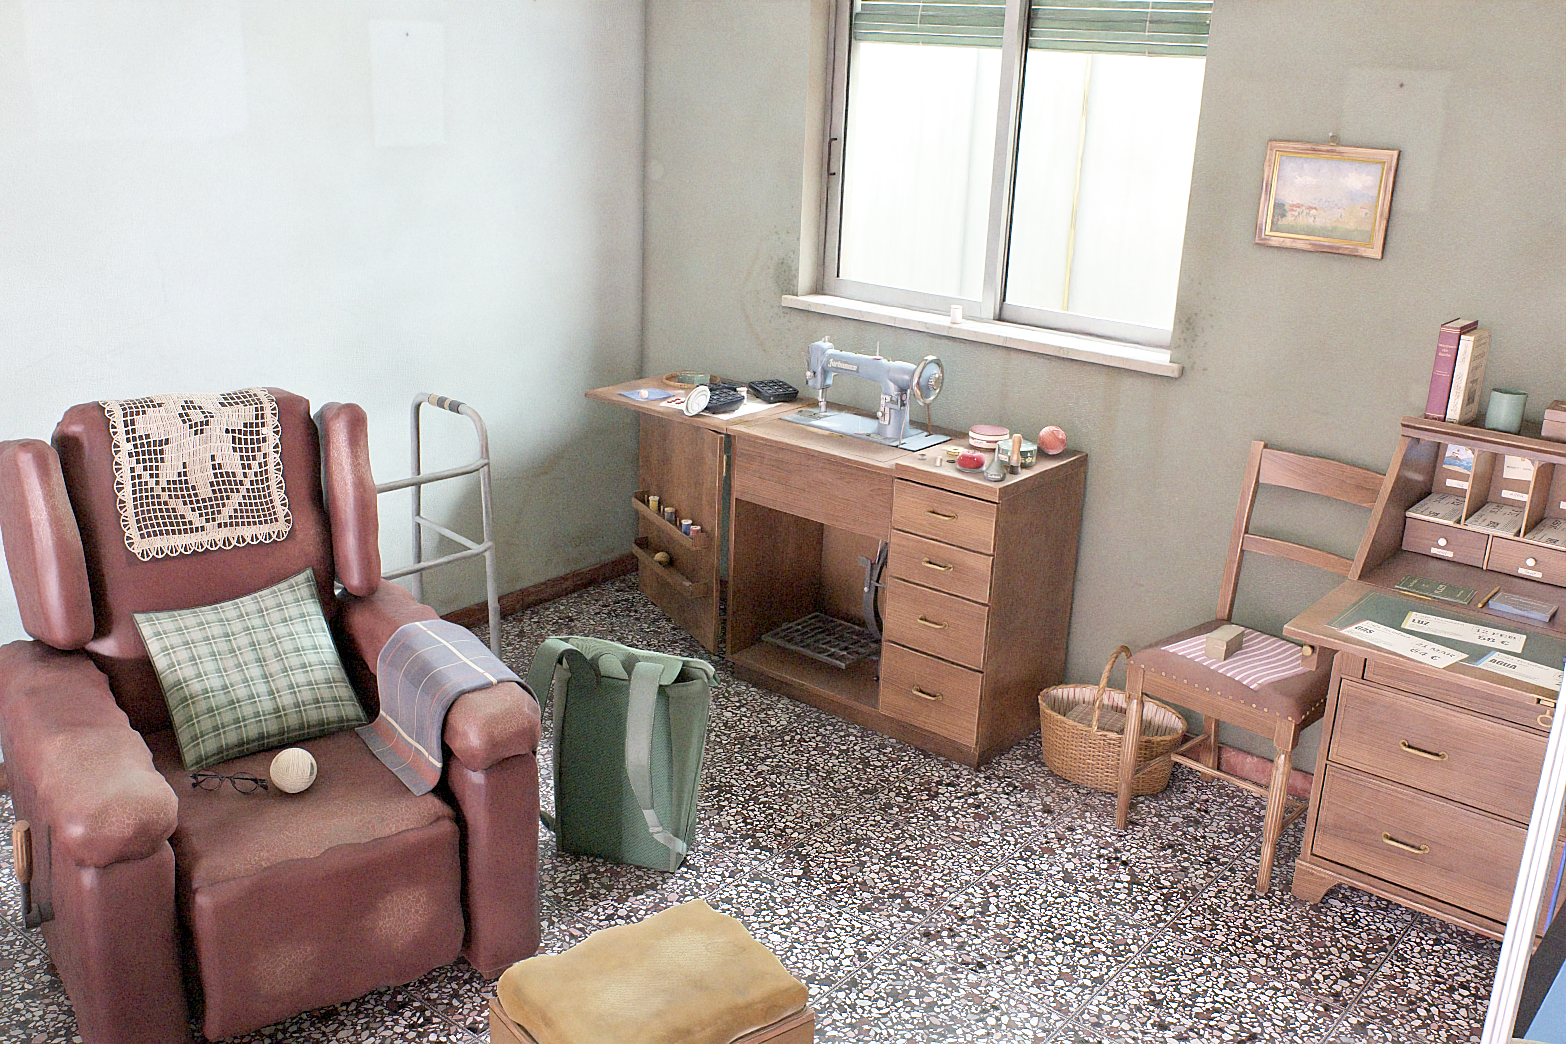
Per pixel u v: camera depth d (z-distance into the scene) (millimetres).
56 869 2504
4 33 3172
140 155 3462
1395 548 3263
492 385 4458
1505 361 3251
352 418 3051
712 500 4157
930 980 2982
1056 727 3783
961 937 3128
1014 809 3657
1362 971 3070
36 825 2656
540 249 4482
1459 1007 2966
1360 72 3308
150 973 2443
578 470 4826
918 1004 2907
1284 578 3684
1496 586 3086
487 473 3803
